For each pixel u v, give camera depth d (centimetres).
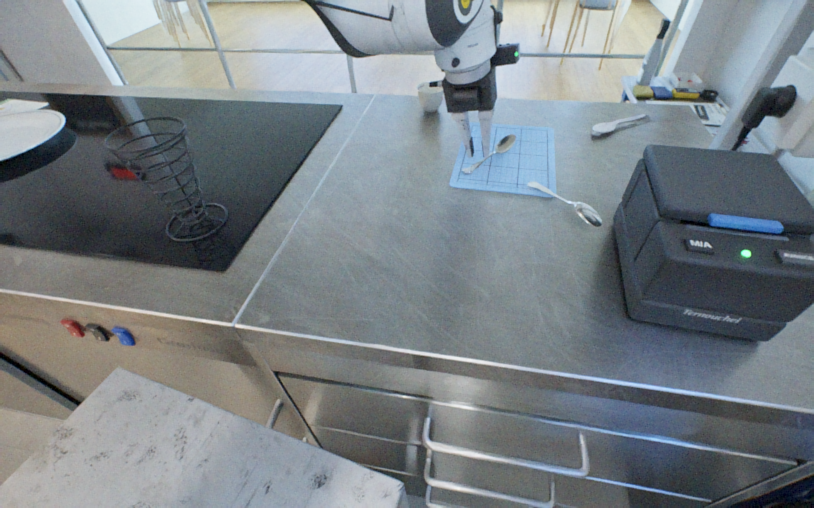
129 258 54.3
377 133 78.5
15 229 60.2
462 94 55.8
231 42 442.5
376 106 87.9
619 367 39.7
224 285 50.4
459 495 83.9
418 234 55.8
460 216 58.3
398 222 58.0
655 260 38.5
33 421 131.1
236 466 38.5
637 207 46.0
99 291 50.6
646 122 76.6
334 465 38.1
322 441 74.5
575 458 55.9
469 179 64.8
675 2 419.5
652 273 38.7
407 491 90.6
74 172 71.9
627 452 50.9
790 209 36.8
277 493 36.6
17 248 57.6
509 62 57.8
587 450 51.6
